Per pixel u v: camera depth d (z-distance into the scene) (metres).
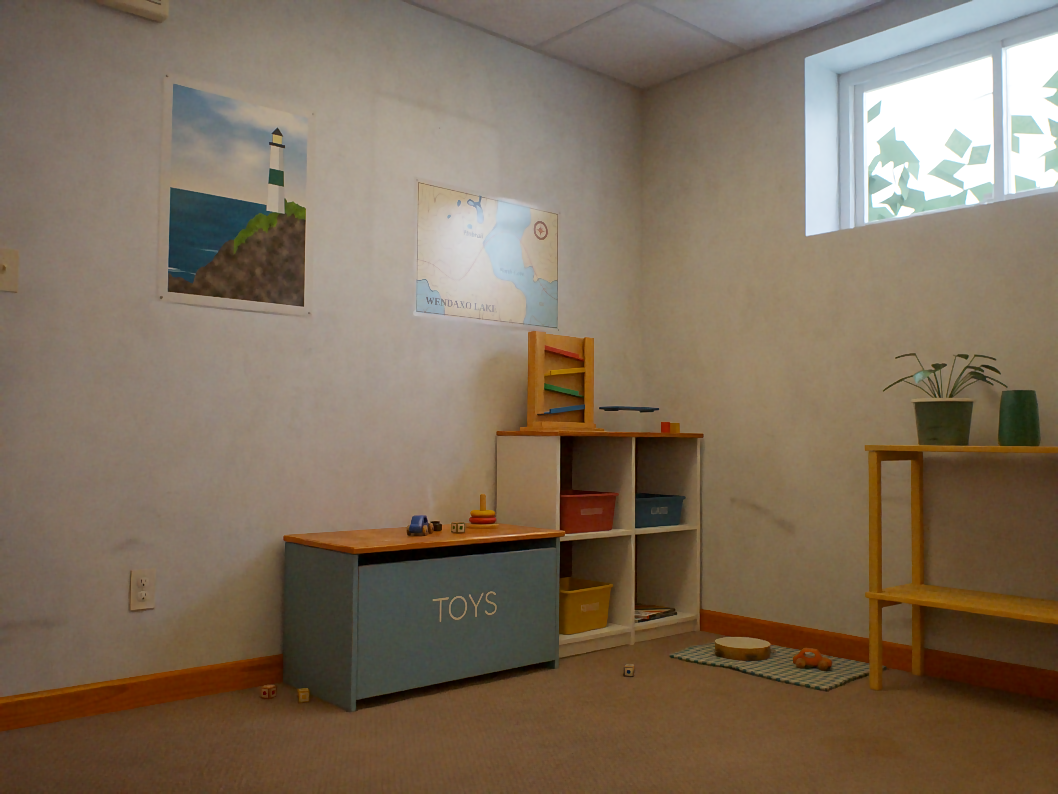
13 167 2.455
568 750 2.292
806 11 3.345
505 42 3.604
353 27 3.155
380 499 3.180
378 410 3.184
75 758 2.197
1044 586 2.817
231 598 2.822
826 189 3.583
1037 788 2.058
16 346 2.450
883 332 3.236
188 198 2.763
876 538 2.886
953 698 2.786
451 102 3.423
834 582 3.344
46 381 2.496
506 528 3.190
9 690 2.418
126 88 2.653
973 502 2.985
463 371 3.429
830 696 2.800
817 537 3.402
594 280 3.897
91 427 2.569
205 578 2.771
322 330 3.049
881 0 3.255
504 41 3.601
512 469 3.430
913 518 3.086
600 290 3.920
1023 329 2.888
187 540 2.738
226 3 2.858
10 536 2.429
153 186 2.697
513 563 3.000
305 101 3.029
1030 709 2.675
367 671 2.633
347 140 3.129
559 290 3.761
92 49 2.594
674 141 3.977
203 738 2.355
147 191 2.686
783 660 3.233
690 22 3.443
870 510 2.904
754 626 3.576
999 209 2.954
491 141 3.545
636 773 2.137
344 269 3.109
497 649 2.947
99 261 2.594
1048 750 2.315
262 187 2.920
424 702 2.700
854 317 3.320
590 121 3.905
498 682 2.932
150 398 2.677
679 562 3.819
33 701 2.442
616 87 4.017
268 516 2.908
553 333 3.734
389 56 3.248
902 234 3.195
